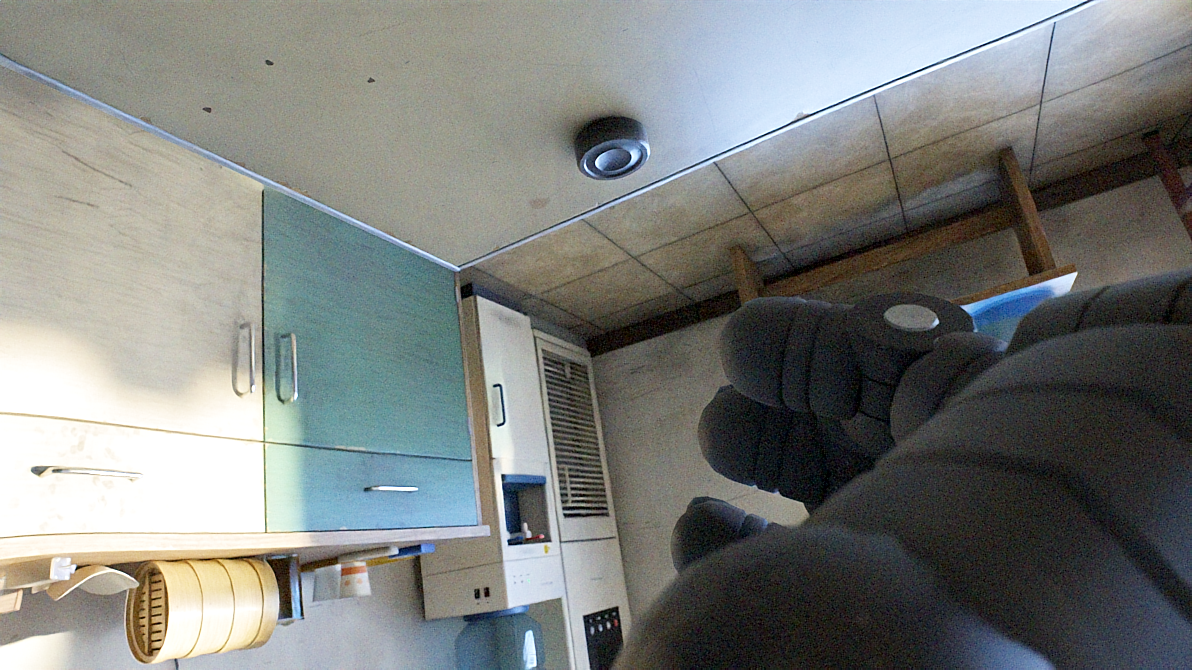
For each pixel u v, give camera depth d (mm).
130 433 1057
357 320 1575
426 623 2101
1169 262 2015
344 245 1603
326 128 253
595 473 2686
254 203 1403
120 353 1076
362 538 1402
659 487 2680
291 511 1288
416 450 1632
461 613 1981
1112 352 51
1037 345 61
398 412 1612
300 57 218
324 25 208
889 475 53
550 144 284
